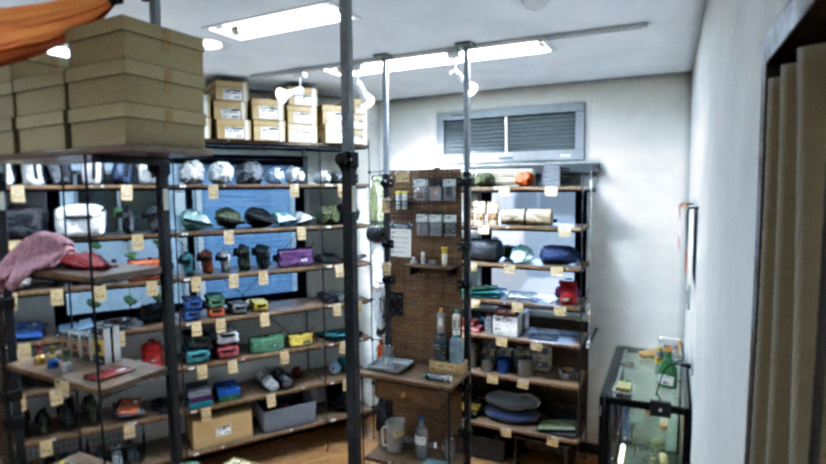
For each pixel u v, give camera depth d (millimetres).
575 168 3375
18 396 2029
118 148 1377
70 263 1633
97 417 2990
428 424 2738
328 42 2444
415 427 2774
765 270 573
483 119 3685
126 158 1545
